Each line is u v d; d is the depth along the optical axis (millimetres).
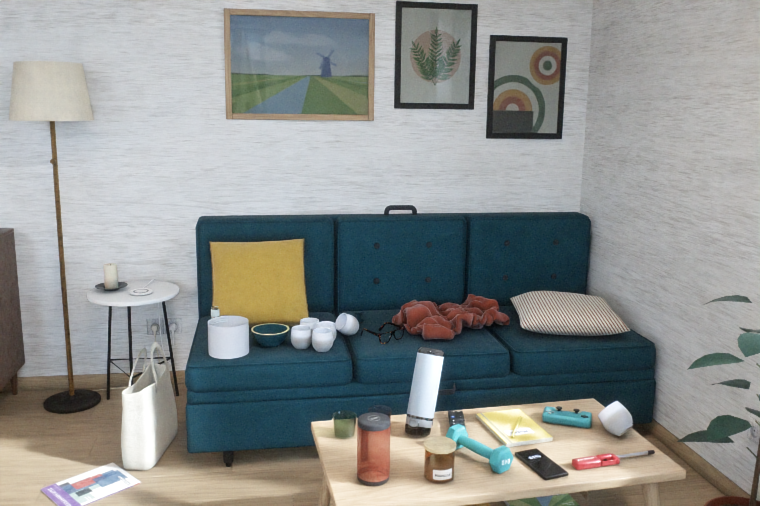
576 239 3479
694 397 2747
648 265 3063
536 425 2133
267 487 2581
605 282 3451
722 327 2573
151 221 3363
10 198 3237
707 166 2643
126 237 3358
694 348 2743
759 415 2014
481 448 1921
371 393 2736
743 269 2454
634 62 3142
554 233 3454
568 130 3622
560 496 2229
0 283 3079
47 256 3314
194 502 2474
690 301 2765
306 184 3452
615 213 3341
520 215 3442
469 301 3238
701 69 2665
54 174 3071
